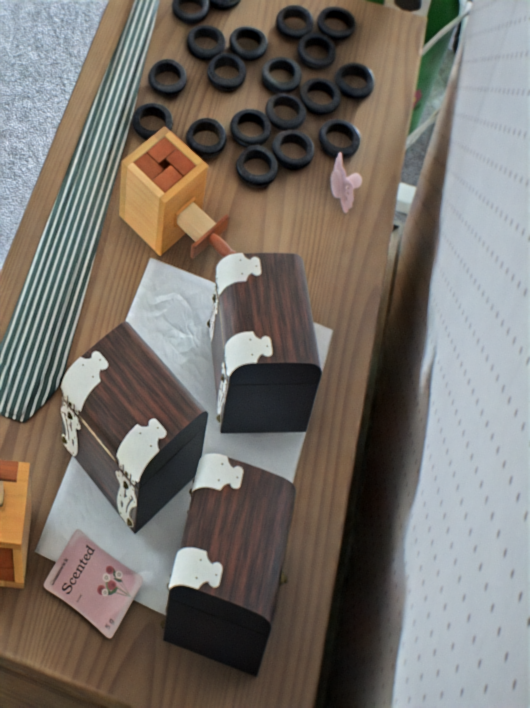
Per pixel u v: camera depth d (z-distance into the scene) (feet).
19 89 7.550
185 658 3.581
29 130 7.340
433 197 5.097
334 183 4.563
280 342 3.782
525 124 3.116
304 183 4.679
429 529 3.246
